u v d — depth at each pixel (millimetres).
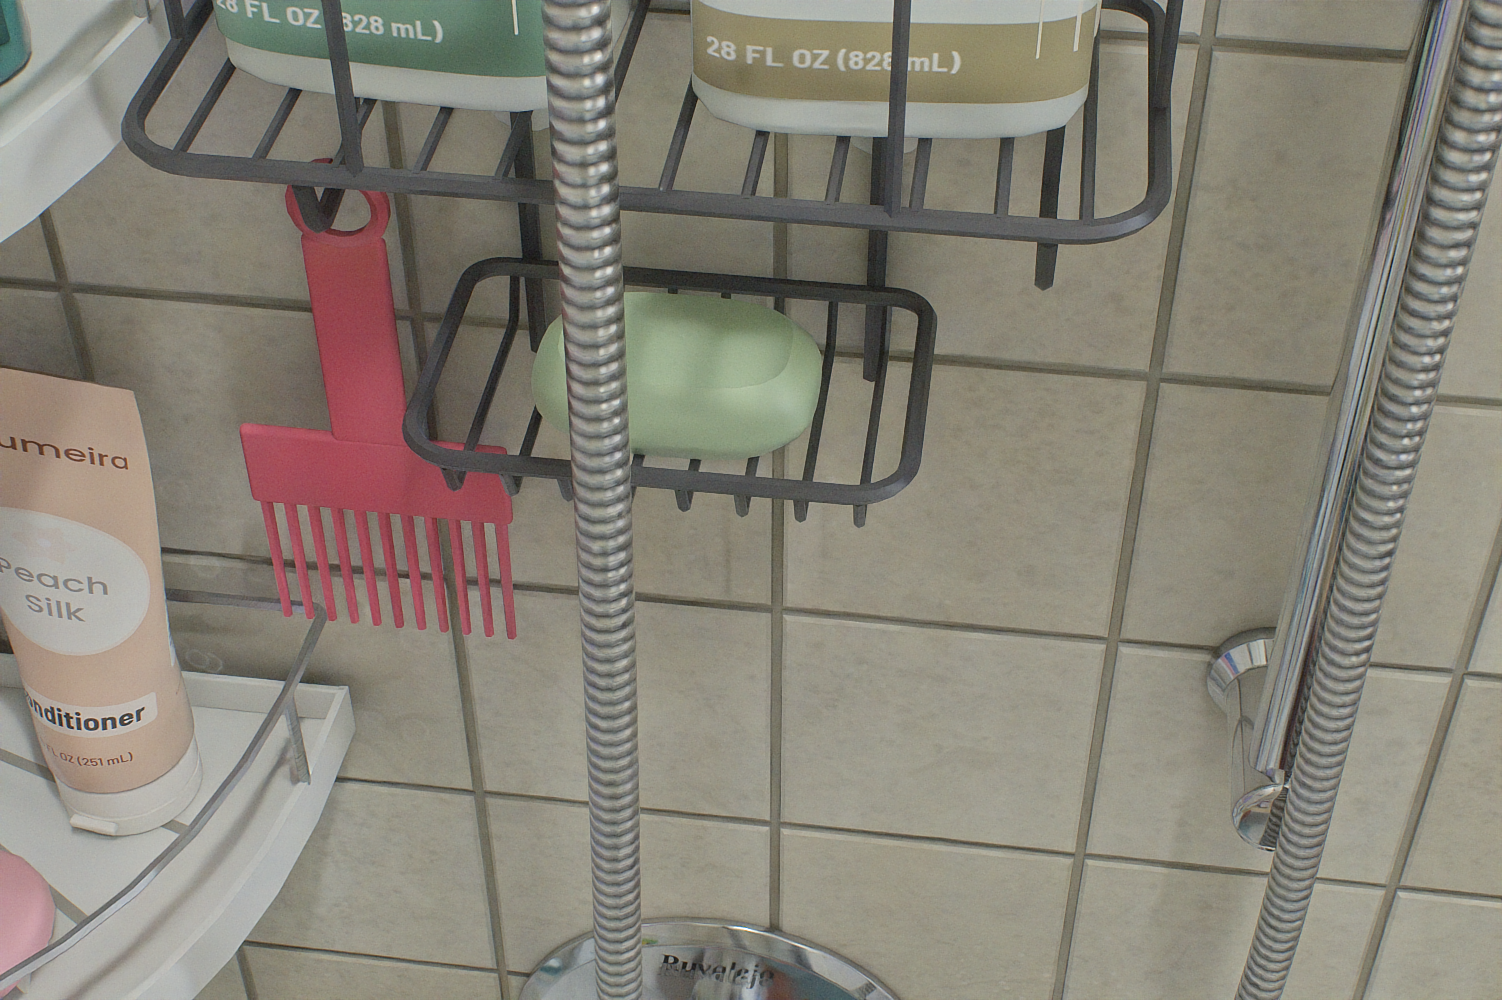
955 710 749
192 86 618
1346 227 599
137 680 698
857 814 792
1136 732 744
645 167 616
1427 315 511
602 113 432
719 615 733
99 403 633
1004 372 649
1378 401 536
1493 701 712
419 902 863
